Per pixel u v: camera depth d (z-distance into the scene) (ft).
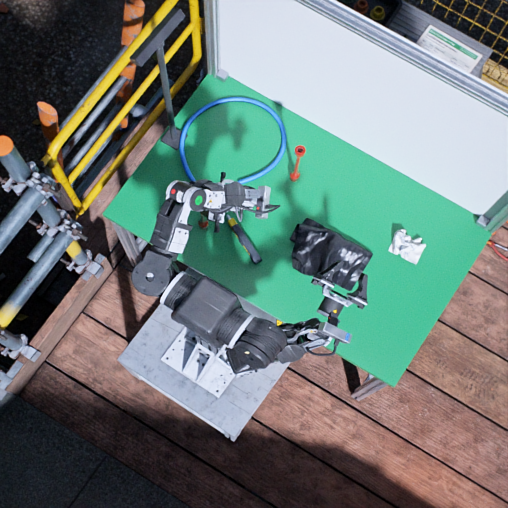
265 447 10.726
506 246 11.355
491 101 6.683
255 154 9.055
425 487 10.644
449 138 7.800
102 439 10.719
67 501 10.553
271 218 8.899
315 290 8.734
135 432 10.743
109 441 10.715
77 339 10.996
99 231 11.321
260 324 7.049
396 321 8.674
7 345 9.826
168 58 8.874
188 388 9.334
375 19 10.228
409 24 10.257
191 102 9.177
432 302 8.724
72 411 10.792
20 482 10.594
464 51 10.169
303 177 9.005
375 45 7.085
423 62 6.745
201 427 10.769
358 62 7.484
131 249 10.152
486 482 10.669
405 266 8.804
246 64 8.759
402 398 10.886
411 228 8.896
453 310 11.152
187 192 7.064
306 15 7.262
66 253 16.580
